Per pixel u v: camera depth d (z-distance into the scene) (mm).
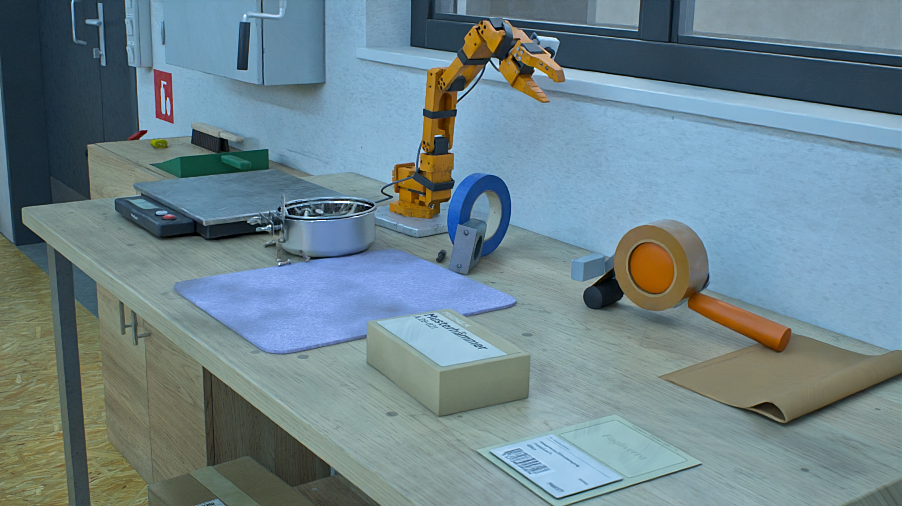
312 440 1042
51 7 4611
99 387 3387
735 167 1447
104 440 3016
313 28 2296
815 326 1365
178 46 2583
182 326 1307
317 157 2424
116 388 2876
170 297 1417
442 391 1059
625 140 1613
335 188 2122
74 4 4203
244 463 2104
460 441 1012
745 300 1465
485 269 1585
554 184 1762
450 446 1001
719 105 1440
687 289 1313
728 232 1473
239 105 2731
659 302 1341
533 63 1586
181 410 2470
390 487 927
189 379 2396
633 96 1570
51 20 4637
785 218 1391
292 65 2287
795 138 1361
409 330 1164
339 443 1001
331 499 2275
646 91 1547
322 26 2308
